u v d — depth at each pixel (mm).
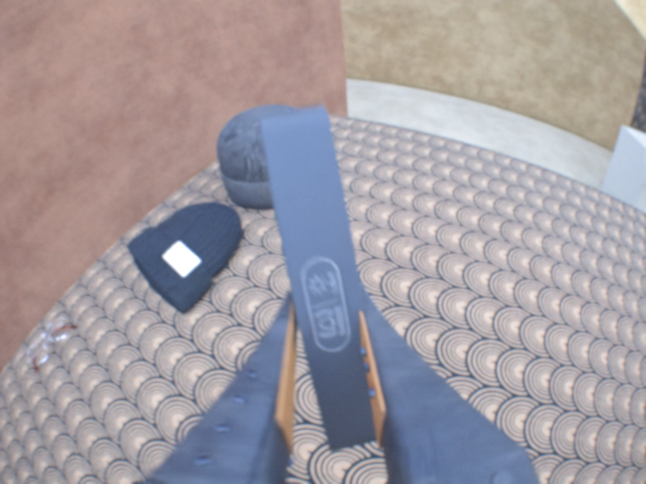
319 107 124
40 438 267
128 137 661
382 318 119
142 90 641
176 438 311
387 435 72
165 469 55
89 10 408
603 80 1934
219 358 397
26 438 257
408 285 460
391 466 64
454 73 3023
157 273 469
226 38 787
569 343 342
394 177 661
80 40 432
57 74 423
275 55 987
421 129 2580
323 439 312
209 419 74
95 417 318
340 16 1196
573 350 332
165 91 701
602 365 299
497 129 2566
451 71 3027
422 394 78
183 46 682
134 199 740
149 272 473
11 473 189
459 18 2537
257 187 577
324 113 122
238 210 626
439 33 2789
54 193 525
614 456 191
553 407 284
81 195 594
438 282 457
